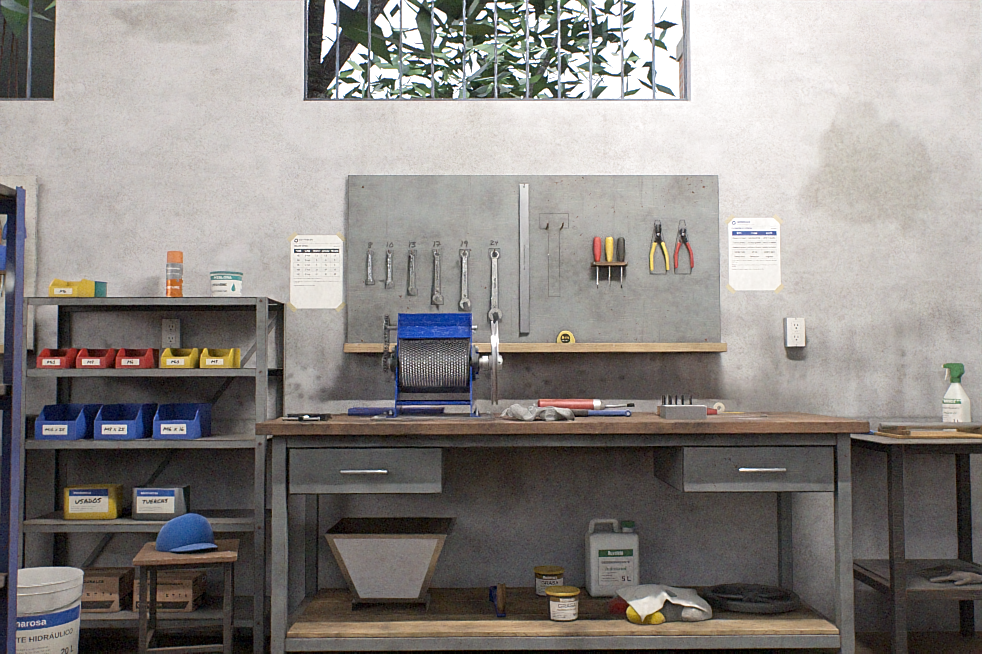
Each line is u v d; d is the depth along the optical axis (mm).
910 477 3830
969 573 3322
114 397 3807
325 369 3823
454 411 3821
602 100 3951
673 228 3838
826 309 3860
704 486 3111
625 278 3825
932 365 3854
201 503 3791
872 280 3868
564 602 3192
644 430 3070
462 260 3821
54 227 3837
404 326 3379
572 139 3881
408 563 3291
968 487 3731
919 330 3860
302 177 3860
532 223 3832
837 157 3891
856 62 3911
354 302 3807
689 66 3925
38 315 3819
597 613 3315
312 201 3855
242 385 3816
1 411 3215
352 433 3058
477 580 3789
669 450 3334
